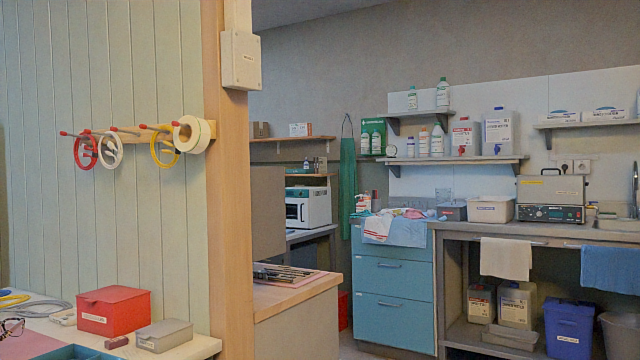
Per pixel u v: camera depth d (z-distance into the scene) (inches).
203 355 40.83
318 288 56.60
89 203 54.15
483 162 114.31
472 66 123.62
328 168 149.16
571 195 96.51
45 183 59.10
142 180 48.80
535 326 113.69
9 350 41.67
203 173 43.85
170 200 46.50
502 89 119.68
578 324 92.86
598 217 105.60
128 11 48.92
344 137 145.53
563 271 113.86
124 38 49.44
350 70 143.50
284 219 51.07
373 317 113.97
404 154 134.77
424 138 124.70
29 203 61.45
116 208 51.36
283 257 125.28
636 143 105.03
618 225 101.79
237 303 44.25
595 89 108.81
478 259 124.64
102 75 51.78
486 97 121.87
